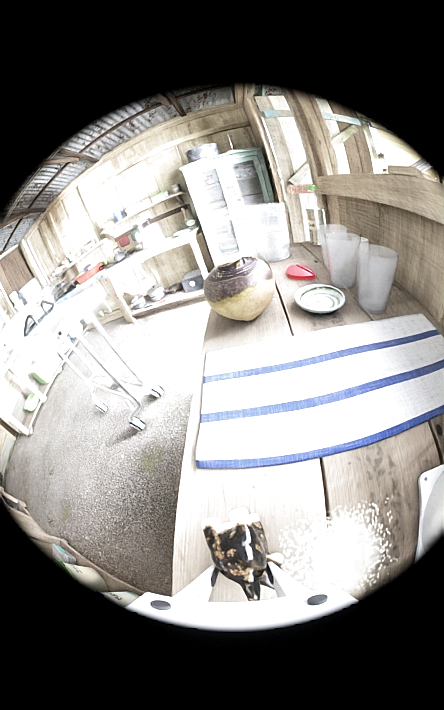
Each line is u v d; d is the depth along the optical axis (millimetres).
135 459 1091
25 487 916
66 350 2511
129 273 1869
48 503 826
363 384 212
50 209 1363
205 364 308
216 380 279
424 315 254
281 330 324
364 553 85
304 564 100
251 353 298
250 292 273
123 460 1098
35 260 1898
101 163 1141
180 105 672
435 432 134
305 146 428
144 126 909
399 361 213
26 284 1988
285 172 1066
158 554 626
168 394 1425
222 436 214
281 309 365
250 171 1287
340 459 166
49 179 858
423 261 233
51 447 1284
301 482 163
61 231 1727
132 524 766
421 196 134
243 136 1157
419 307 271
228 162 1159
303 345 282
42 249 1831
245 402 243
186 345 1786
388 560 65
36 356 1942
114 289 1957
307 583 81
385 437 160
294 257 544
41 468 1105
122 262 1792
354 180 302
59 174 924
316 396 222
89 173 1193
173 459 1050
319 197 577
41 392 1928
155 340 1999
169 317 2270
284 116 635
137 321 2481
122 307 2356
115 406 1475
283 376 255
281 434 202
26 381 1599
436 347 200
